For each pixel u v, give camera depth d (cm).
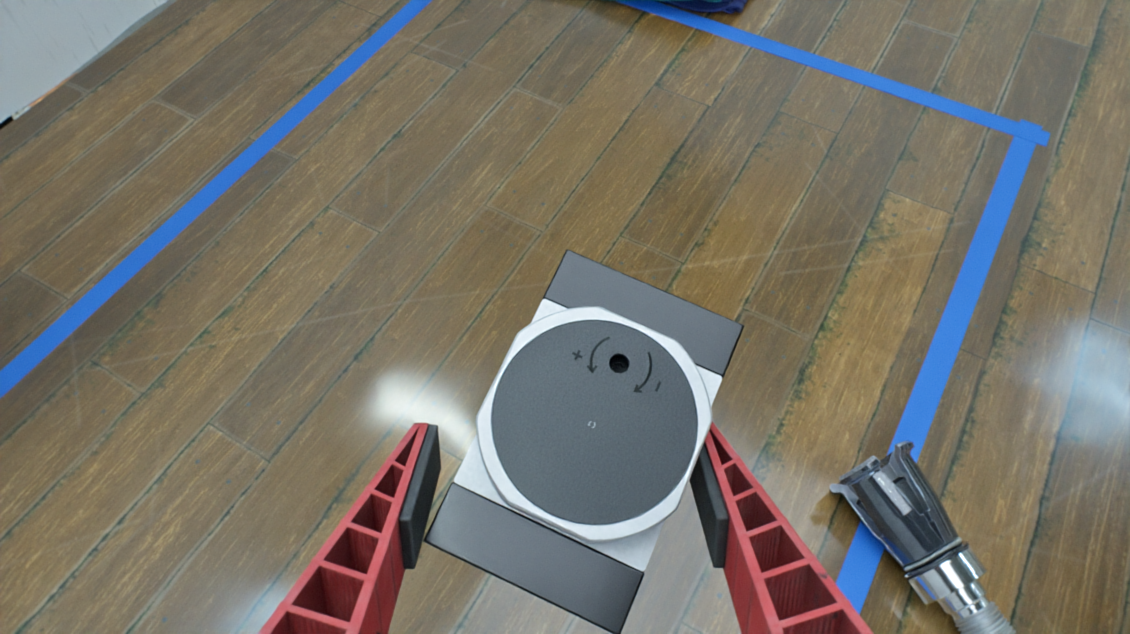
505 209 50.4
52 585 37.7
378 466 40.8
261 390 43.4
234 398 43.1
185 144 54.0
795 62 57.8
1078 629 36.0
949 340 44.5
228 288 47.2
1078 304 45.8
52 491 40.3
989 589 37.0
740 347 44.5
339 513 39.5
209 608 37.0
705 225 49.4
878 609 36.6
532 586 13.8
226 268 48.1
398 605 37.0
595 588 13.8
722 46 58.9
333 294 46.9
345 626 10.4
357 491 40.1
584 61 58.2
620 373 13.9
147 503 39.9
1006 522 38.8
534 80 57.1
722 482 13.7
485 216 50.1
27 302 46.9
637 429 13.6
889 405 42.4
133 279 47.7
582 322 14.2
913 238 48.6
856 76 56.8
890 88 56.1
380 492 13.4
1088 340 44.4
